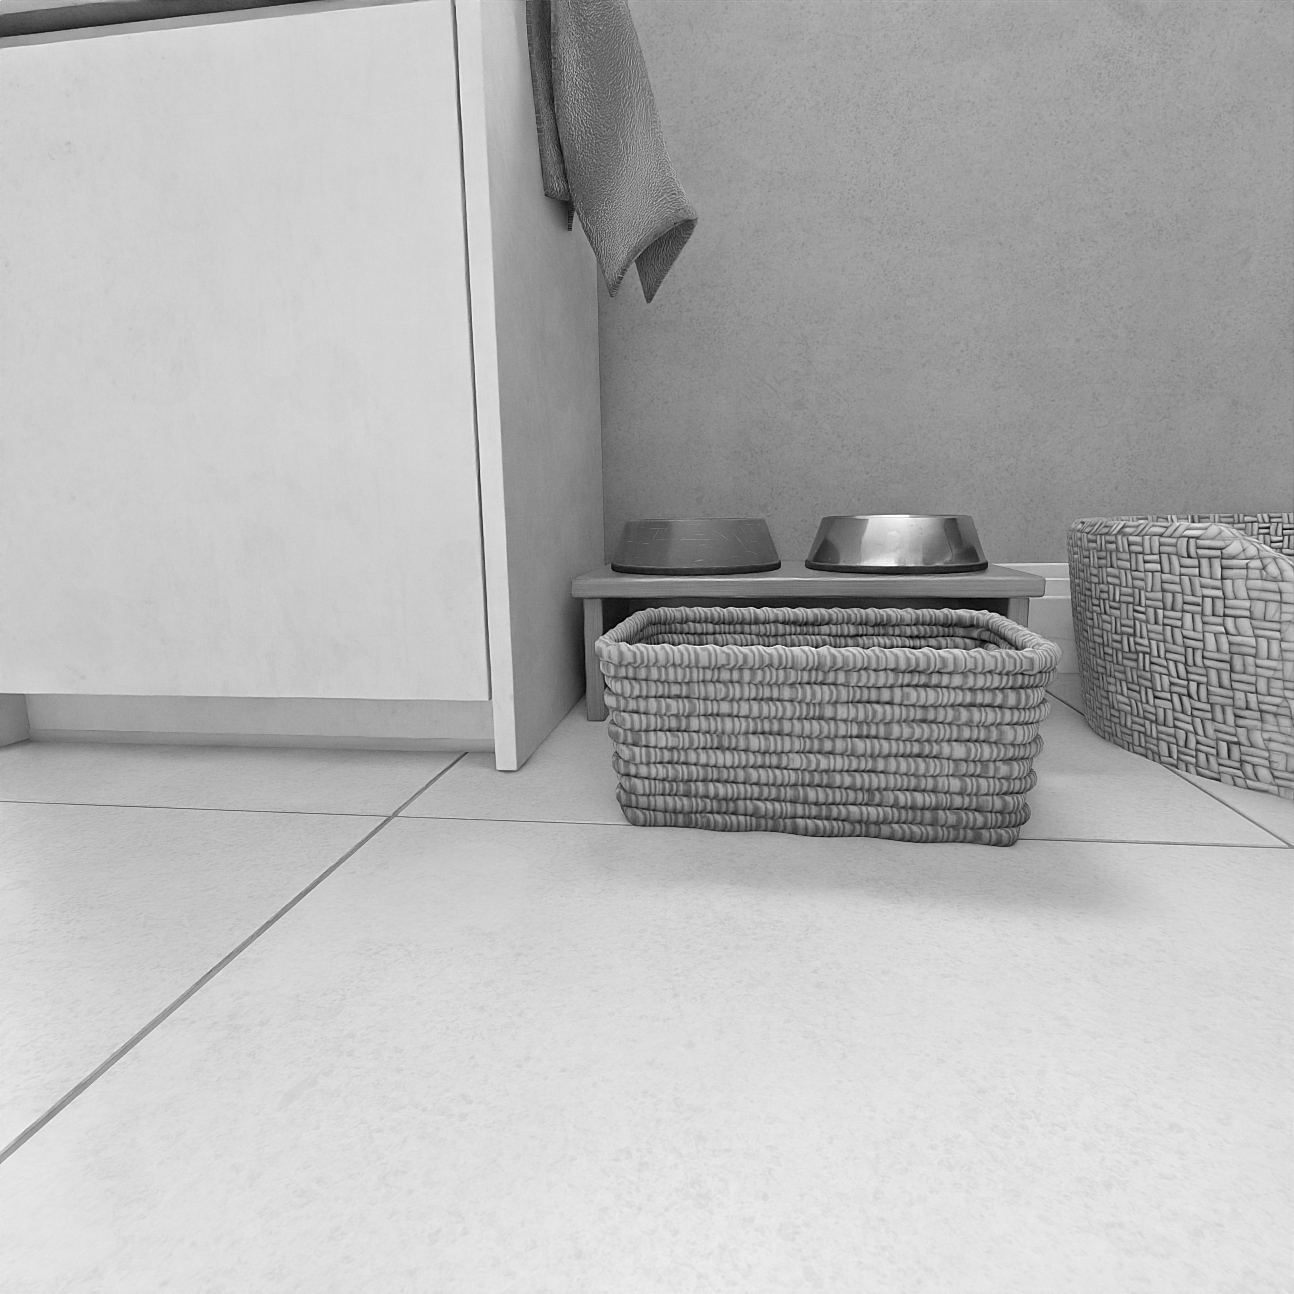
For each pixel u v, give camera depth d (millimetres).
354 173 580
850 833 512
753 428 998
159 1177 258
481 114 561
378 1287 220
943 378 959
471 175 570
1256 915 408
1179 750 625
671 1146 268
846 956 379
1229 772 592
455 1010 343
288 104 577
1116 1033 320
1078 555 713
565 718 817
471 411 601
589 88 717
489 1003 347
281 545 640
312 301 601
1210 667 583
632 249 698
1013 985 353
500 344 598
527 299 669
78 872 481
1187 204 892
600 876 465
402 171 575
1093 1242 230
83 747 742
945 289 941
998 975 361
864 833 511
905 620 649
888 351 961
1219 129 875
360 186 581
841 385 975
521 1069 306
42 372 640
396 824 548
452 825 544
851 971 366
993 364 949
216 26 574
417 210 579
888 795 499
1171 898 427
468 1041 322
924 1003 342
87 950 394
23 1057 316
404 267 588
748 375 987
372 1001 350
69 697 755
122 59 587
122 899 446
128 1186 255
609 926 409
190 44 579
